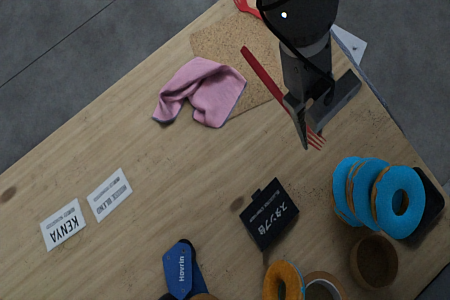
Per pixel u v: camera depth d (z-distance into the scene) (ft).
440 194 2.543
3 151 6.031
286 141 2.756
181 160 2.762
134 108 2.897
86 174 2.775
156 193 2.706
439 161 5.587
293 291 2.214
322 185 2.653
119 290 2.539
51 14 6.691
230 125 2.814
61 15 6.673
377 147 2.705
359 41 6.155
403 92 5.915
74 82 6.295
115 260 2.595
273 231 2.536
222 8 3.095
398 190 2.172
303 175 2.680
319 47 1.716
